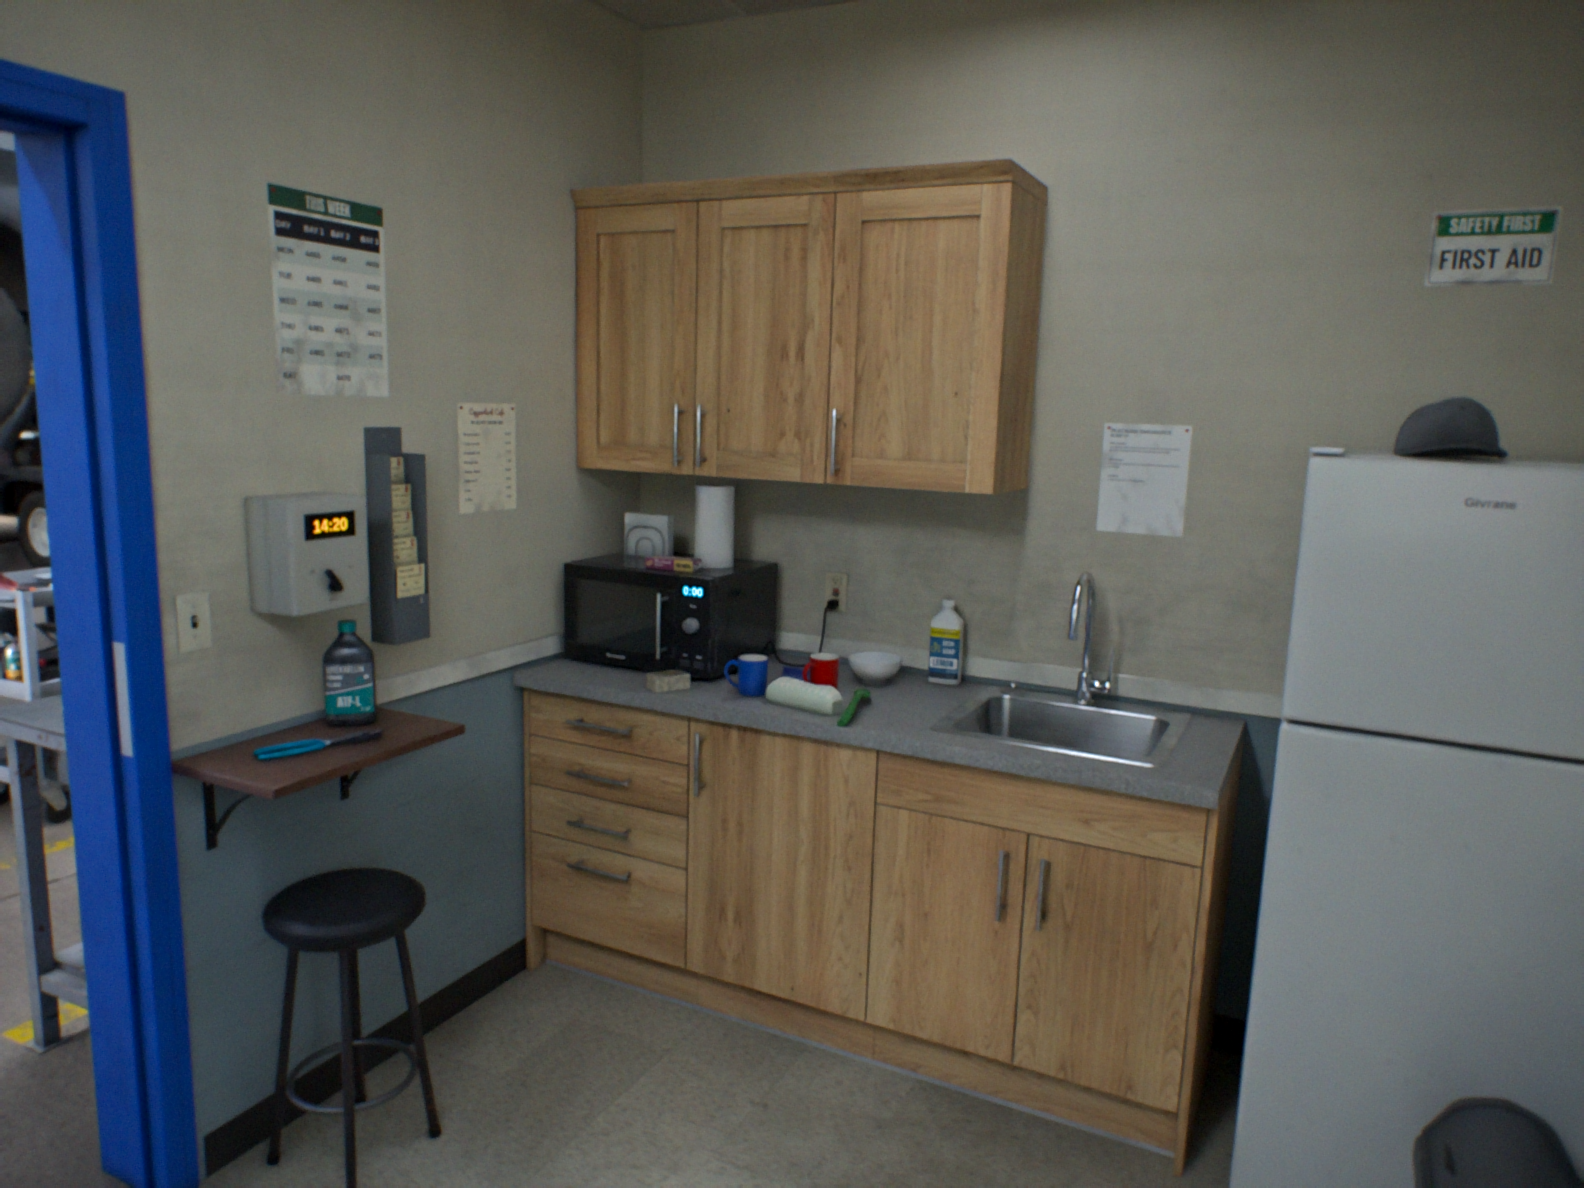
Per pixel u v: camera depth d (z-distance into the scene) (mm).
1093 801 2420
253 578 2291
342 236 2416
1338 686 2107
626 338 3096
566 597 3164
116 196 1967
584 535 3300
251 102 2193
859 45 3013
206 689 2237
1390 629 2054
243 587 2289
